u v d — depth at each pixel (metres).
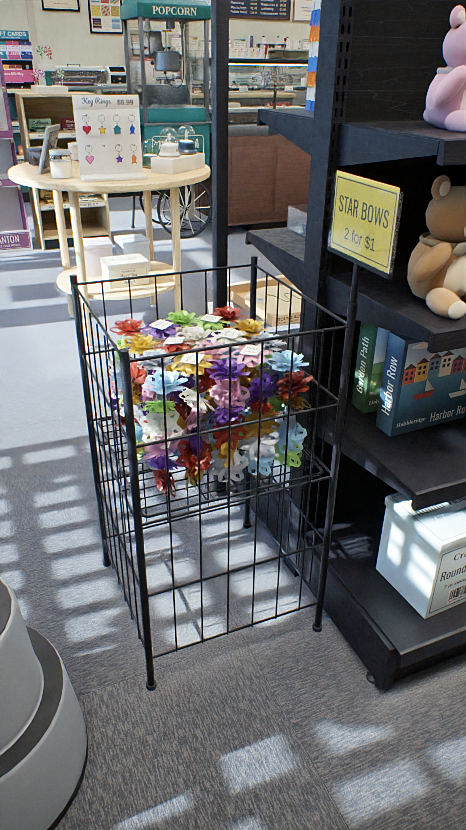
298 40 8.172
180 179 2.597
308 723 1.304
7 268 4.054
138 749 1.250
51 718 1.087
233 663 1.431
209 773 1.210
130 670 1.411
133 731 1.283
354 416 1.375
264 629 1.517
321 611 1.484
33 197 4.394
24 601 1.584
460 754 1.250
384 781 1.201
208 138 4.549
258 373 1.282
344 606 1.441
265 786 1.190
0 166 4.450
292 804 1.162
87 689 1.367
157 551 1.752
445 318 1.063
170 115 4.375
